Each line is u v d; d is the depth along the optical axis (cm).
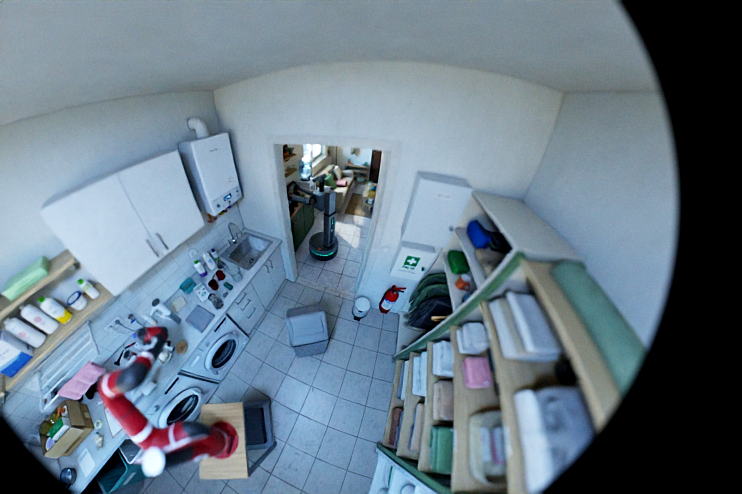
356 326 177.9
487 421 25.7
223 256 177.1
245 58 71.4
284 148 269.2
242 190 187.7
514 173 70.1
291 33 49.6
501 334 38.7
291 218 246.3
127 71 43.2
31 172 32.1
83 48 18.6
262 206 186.3
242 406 62.5
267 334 173.6
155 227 89.3
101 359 58.2
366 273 170.6
